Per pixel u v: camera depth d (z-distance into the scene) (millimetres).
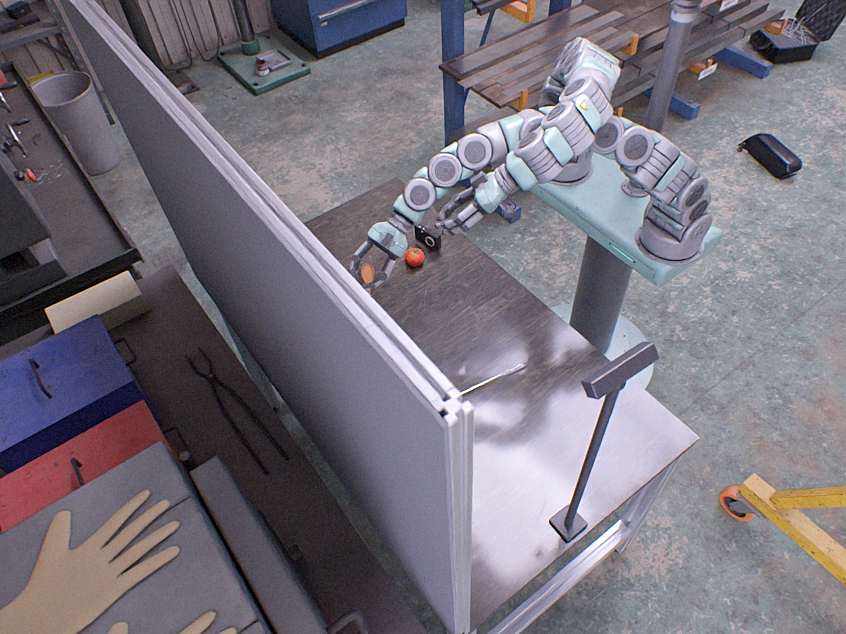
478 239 3033
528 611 1786
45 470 1226
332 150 3522
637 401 1564
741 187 3185
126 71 1017
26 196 1639
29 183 2161
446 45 2782
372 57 4131
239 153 3542
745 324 2649
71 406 1316
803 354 2543
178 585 788
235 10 3908
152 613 768
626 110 3641
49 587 787
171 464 892
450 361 1663
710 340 2605
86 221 2025
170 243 3107
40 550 816
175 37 4086
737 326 2644
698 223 1616
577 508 1297
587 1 3055
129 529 824
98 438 1266
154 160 1301
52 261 1817
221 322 2777
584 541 2114
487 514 1401
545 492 1427
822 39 3793
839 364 2506
